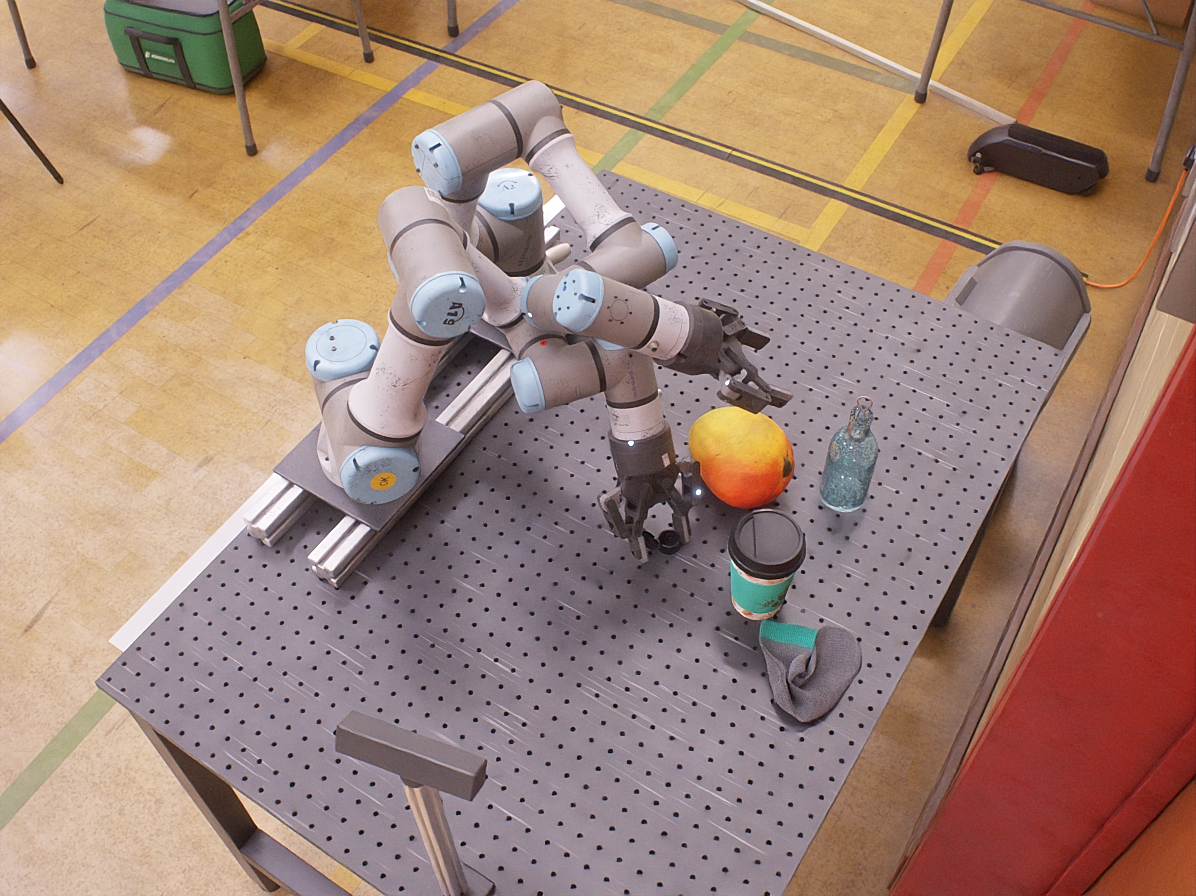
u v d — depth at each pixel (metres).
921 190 3.065
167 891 1.938
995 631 2.221
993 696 1.873
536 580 1.472
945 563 1.470
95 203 3.129
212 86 3.394
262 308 2.843
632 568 1.480
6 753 2.105
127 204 3.120
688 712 1.351
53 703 2.171
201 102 3.416
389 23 3.658
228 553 1.510
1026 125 3.241
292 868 1.742
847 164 3.141
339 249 2.973
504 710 1.359
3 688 2.192
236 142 3.281
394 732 0.954
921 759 2.060
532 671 1.391
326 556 1.463
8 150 3.305
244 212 3.078
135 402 2.658
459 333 1.211
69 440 2.590
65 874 1.957
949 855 1.468
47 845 1.991
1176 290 0.992
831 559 1.480
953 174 3.106
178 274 2.931
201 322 2.819
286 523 1.520
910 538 1.496
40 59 3.614
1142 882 1.079
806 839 1.249
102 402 2.661
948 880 1.518
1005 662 2.027
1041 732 1.179
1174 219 2.891
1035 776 1.240
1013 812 1.314
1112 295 2.799
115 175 3.205
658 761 1.313
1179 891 0.937
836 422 1.623
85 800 2.045
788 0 3.688
